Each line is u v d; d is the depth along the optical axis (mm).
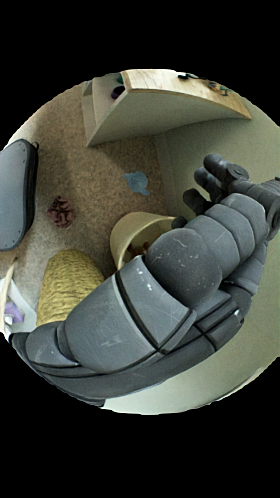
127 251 950
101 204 791
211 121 422
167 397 365
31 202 494
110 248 904
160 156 802
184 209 840
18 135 369
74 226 766
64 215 689
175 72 122
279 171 294
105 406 281
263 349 419
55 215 657
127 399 365
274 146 257
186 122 472
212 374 429
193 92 169
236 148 404
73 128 561
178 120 434
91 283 551
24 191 396
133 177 745
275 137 225
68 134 564
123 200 837
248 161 389
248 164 396
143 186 765
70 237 775
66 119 513
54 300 409
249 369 356
